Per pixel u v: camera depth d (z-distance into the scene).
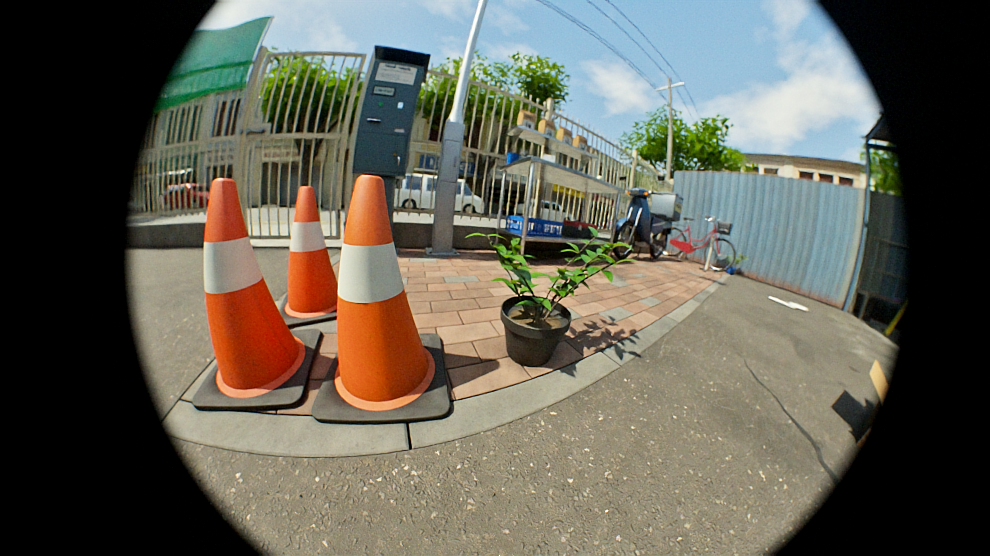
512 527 0.146
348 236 0.287
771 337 0.615
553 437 0.314
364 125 1.053
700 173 3.457
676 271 2.291
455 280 1.123
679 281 1.749
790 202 1.806
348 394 0.290
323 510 0.087
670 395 0.404
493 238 2.130
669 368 0.516
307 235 0.486
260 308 0.234
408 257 1.437
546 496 0.197
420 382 0.381
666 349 0.624
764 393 0.308
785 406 0.228
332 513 0.090
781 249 2.023
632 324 0.822
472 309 0.829
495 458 0.261
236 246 0.187
